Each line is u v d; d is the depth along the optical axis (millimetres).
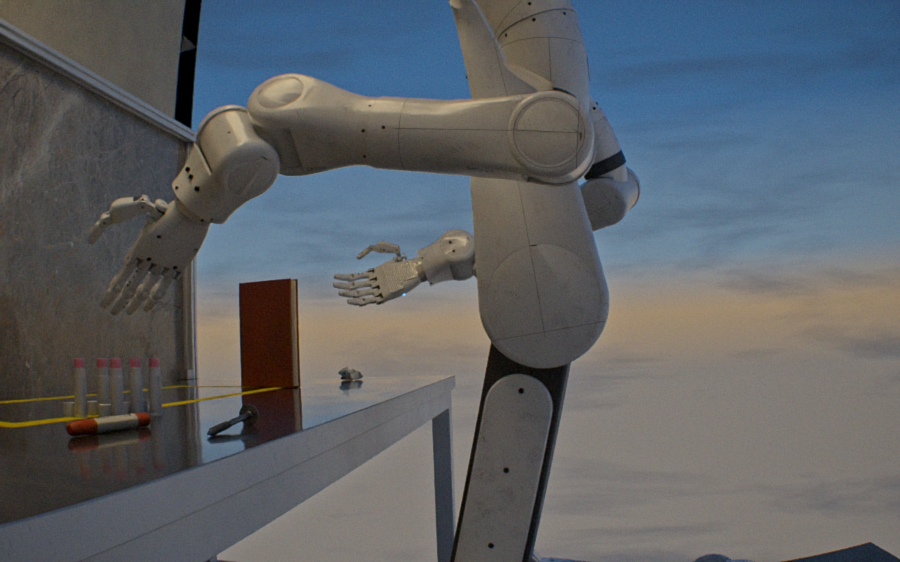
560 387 848
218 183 733
